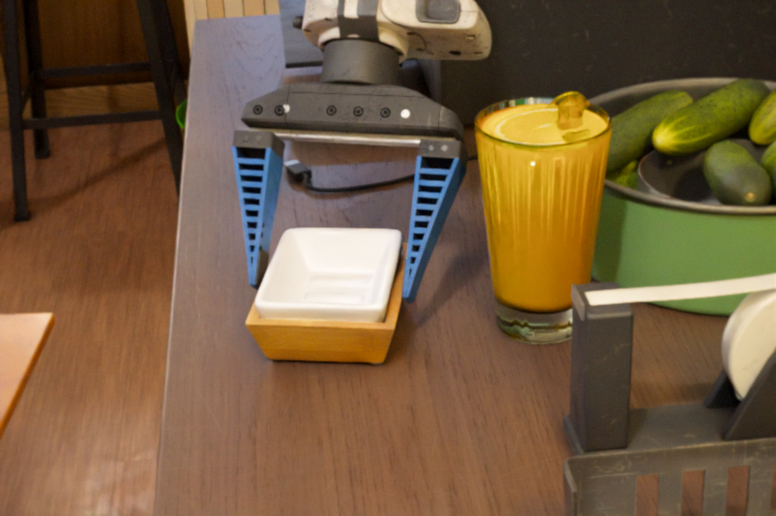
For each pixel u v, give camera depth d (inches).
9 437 85.42
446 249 41.49
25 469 82.29
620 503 27.90
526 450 32.03
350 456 32.10
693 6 48.87
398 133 36.92
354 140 37.26
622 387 30.30
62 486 80.61
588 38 49.02
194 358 36.38
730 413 32.22
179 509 30.56
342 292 37.47
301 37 54.24
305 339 35.20
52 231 111.96
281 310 34.91
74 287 103.02
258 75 56.34
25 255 108.21
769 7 49.17
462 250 41.39
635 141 41.17
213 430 33.30
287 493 30.93
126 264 106.08
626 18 48.83
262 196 37.15
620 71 49.71
